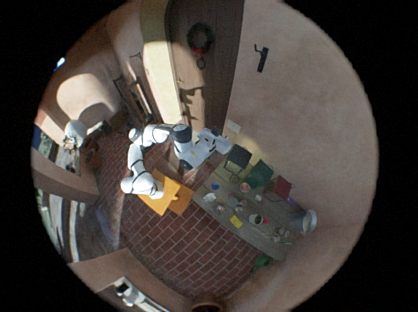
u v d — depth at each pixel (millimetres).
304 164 475
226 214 741
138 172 543
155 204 808
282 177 655
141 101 1848
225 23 307
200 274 911
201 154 448
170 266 959
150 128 571
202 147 467
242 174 895
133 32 364
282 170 679
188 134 421
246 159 711
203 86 1047
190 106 1541
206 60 727
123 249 897
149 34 444
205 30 402
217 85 918
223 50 550
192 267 977
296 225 534
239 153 688
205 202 788
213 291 708
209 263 1018
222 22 306
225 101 1024
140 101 1827
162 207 800
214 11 220
